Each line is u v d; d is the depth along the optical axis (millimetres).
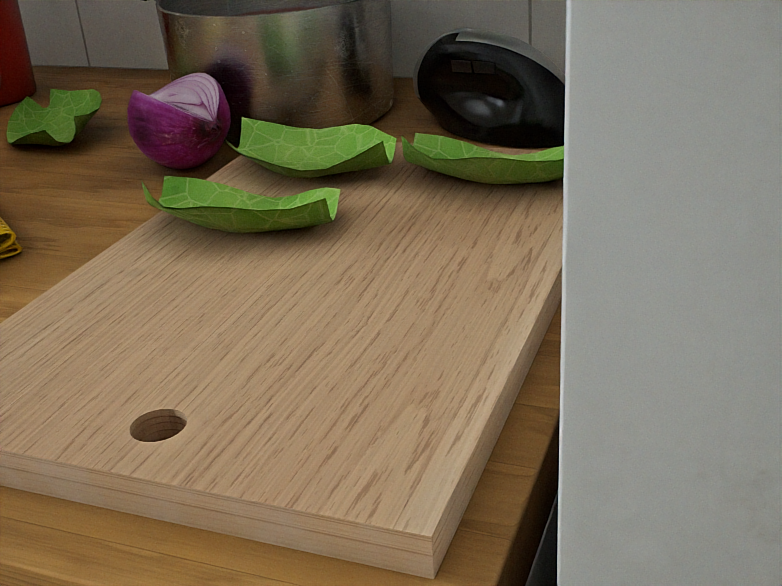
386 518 315
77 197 648
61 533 346
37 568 331
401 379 389
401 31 843
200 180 564
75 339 436
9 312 504
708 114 204
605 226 224
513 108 672
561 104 668
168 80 909
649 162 213
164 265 500
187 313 451
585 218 225
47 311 462
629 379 240
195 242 524
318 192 542
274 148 631
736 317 223
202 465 347
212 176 615
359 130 624
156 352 421
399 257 490
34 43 987
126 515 353
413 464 339
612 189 219
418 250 496
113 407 384
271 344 420
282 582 318
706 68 200
